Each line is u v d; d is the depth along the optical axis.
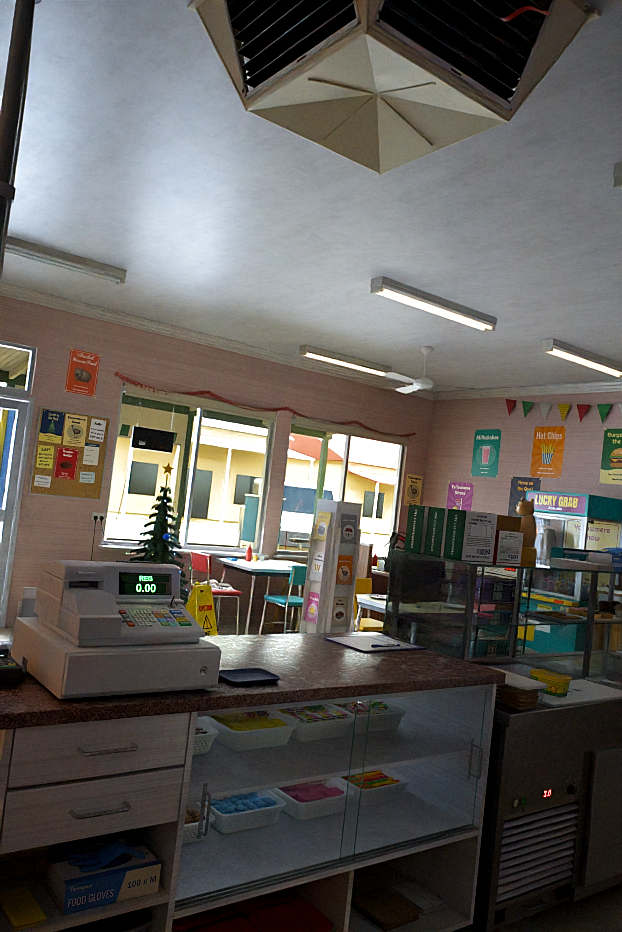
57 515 7.104
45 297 6.917
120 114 3.325
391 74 2.213
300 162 3.599
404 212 4.063
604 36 2.430
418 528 3.161
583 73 2.640
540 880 2.764
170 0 2.498
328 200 4.017
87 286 6.470
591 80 2.676
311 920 2.239
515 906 2.678
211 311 6.873
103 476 7.347
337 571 4.506
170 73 2.944
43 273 6.203
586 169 3.343
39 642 1.860
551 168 3.371
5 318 6.769
